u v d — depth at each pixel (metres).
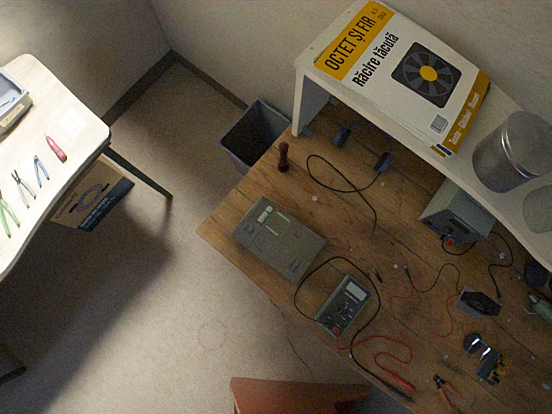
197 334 1.490
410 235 0.777
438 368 0.705
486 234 0.625
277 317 1.501
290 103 1.291
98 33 1.226
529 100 0.530
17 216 0.868
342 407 1.304
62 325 1.499
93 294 1.536
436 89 0.518
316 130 0.843
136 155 1.694
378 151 0.827
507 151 0.399
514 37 0.468
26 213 0.869
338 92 0.535
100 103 1.558
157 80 1.793
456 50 0.581
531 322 0.717
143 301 1.527
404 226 0.782
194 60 1.629
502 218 0.485
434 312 0.736
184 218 1.614
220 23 1.143
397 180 0.808
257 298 1.521
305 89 0.643
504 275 0.749
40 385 1.428
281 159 0.743
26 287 1.542
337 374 1.441
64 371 1.442
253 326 1.494
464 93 0.517
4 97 0.961
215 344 1.479
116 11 1.214
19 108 0.913
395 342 0.723
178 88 1.778
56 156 0.906
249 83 1.406
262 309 1.510
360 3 0.576
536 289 0.736
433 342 0.720
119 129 1.730
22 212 0.870
